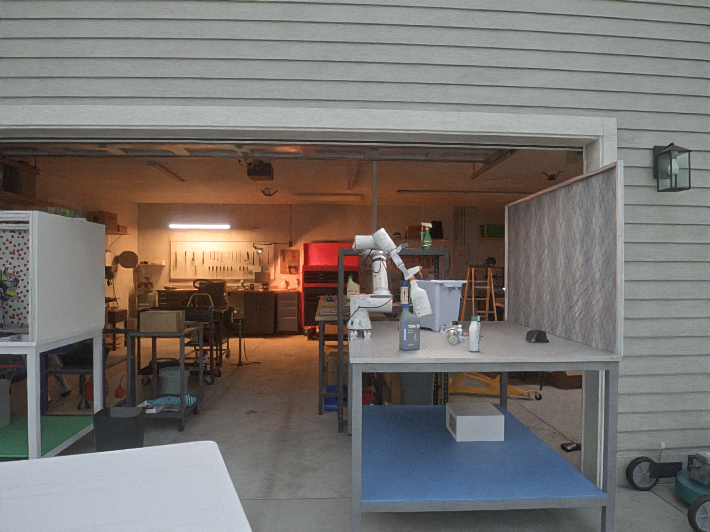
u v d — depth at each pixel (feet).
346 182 25.412
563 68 9.534
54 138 9.485
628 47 9.634
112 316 25.623
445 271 13.197
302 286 32.143
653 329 9.645
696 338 9.722
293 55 9.220
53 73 8.944
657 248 9.667
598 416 9.506
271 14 9.200
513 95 9.489
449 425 10.796
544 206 10.621
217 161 20.505
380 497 7.598
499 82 9.458
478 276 34.673
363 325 9.865
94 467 4.724
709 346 9.722
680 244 9.708
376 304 9.927
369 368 7.497
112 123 8.915
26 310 11.670
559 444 12.065
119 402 13.656
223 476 4.586
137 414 10.769
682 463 9.685
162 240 33.352
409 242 34.381
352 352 7.972
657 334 9.640
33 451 8.902
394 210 34.323
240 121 9.058
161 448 5.284
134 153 15.712
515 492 7.747
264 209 33.778
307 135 9.499
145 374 17.910
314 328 33.964
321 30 9.267
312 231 33.974
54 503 3.955
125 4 9.050
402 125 9.241
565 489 7.828
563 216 9.691
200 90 9.118
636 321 9.641
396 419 11.663
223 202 33.045
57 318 9.618
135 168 21.851
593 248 8.507
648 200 9.640
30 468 4.647
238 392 17.221
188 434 12.726
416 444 9.967
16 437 9.990
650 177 9.653
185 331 13.366
